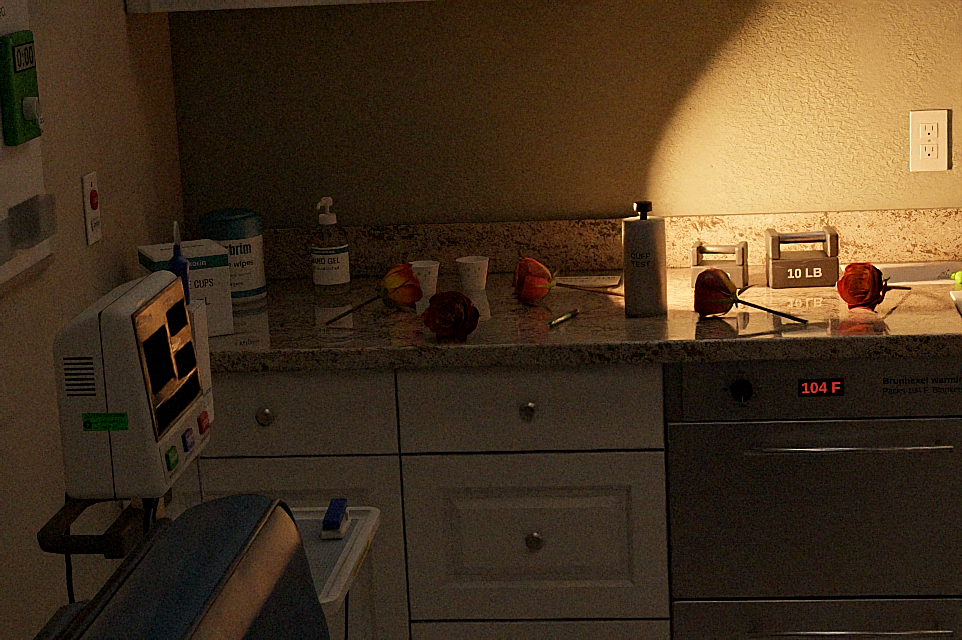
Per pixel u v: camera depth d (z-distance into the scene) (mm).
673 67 3959
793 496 3487
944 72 3909
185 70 4058
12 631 3058
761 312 3591
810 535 3498
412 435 3530
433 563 3576
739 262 3784
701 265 3809
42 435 3217
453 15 3981
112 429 2242
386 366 3473
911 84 3920
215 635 1506
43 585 3204
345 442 3545
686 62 3955
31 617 3144
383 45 4007
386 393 3519
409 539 3571
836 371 3433
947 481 3454
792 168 3977
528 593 3570
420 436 3529
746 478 3489
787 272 3773
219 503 1760
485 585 3578
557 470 3517
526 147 4022
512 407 3502
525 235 4037
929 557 3485
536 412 3474
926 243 3960
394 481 3551
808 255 3795
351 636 3622
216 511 1736
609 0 3945
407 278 3721
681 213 4018
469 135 4028
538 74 3989
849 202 3980
